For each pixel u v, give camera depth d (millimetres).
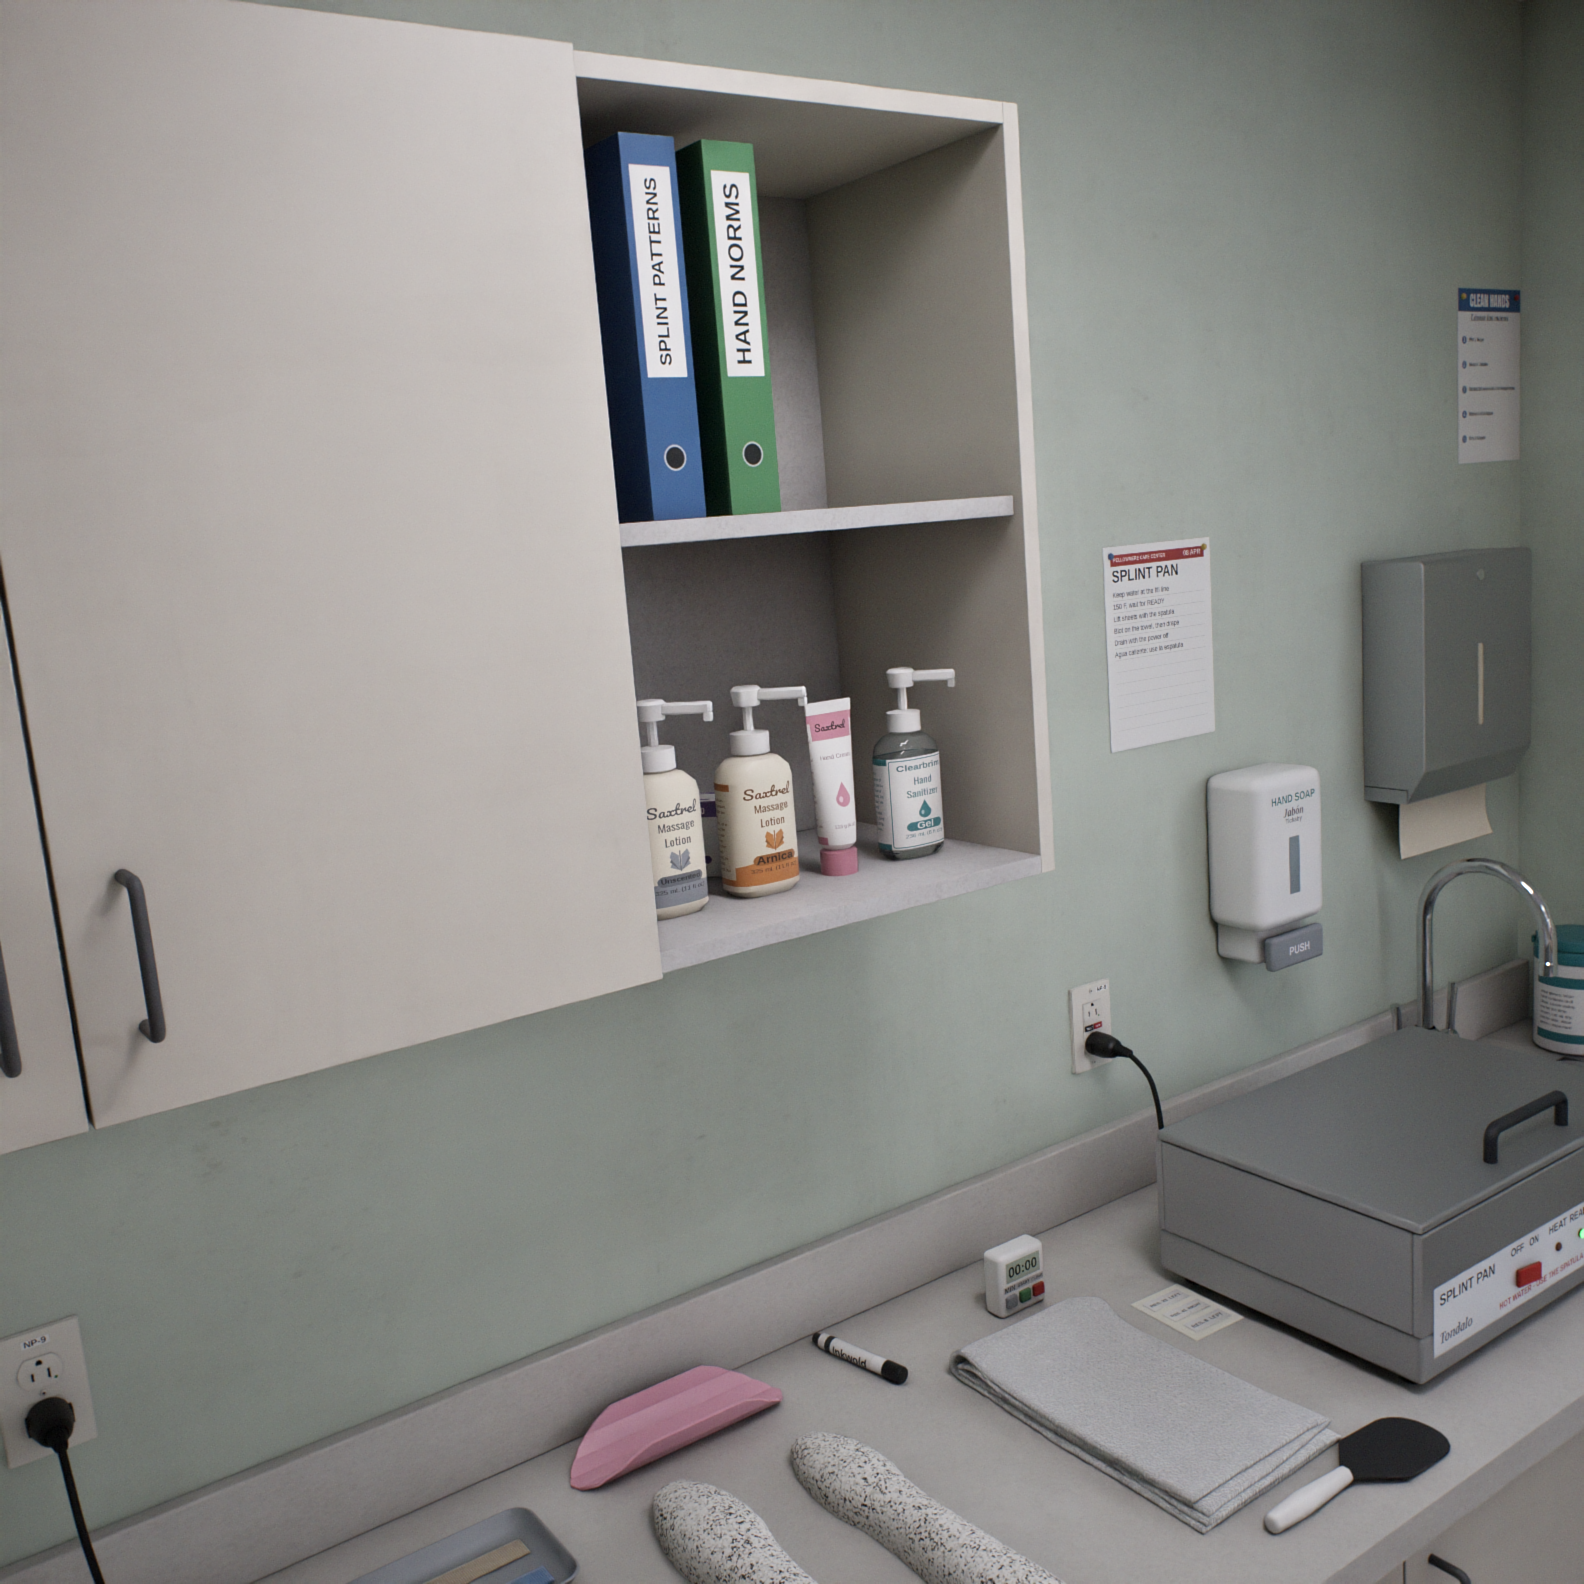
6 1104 942
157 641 966
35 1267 1272
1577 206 2282
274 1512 1389
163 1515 1333
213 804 995
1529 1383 1533
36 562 922
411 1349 1474
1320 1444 1444
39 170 903
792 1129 1714
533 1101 1523
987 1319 1736
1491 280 2324
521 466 1095
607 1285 1594
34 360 911
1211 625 2032
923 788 1477
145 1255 1322
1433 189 2219
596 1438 1536
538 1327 1552
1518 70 2311
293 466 1004
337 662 1033
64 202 912
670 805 1312
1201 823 2062
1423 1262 1495
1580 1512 1601
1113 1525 1370
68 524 930
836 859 1437
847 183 1531
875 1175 1791
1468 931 2463
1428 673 2158
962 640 1501
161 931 985
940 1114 1841
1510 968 2508
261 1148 1371
